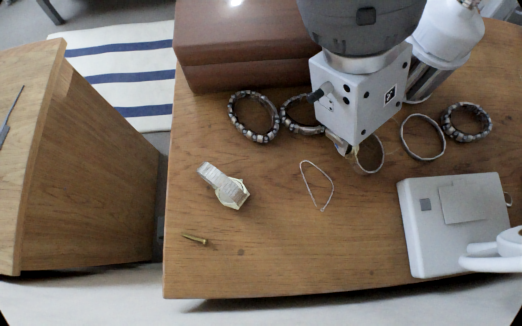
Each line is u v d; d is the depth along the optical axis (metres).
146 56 1.447
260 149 0.351
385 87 0.238
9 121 0.502
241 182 0.325
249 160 0.346
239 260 0.306
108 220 0.787
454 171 0.340
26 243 0.461
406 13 0.159
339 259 0.306
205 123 0.364
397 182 0.336
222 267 0.303
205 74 0.334
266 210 0.325
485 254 0.207
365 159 0.346
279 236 0.315
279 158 0.347
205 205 0.327
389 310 0.253
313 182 0.336
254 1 0.312
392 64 0.221
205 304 0.341
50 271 0.723
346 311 0.269
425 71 0.306
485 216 0.292
